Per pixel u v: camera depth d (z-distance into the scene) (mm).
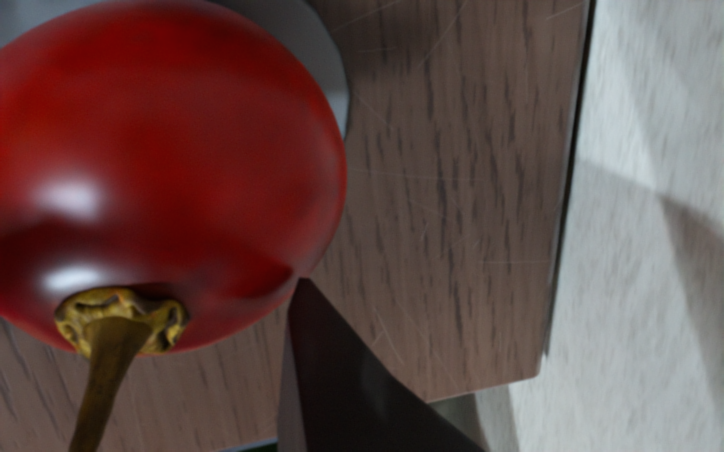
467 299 214
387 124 173
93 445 91
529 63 179
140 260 98
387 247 193
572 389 229
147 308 99
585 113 197
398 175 182
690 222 149
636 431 185
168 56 103
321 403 78
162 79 101
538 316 229
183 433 201
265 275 111
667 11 150
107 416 94
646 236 169
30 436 183
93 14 107
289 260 114
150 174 98
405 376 221
